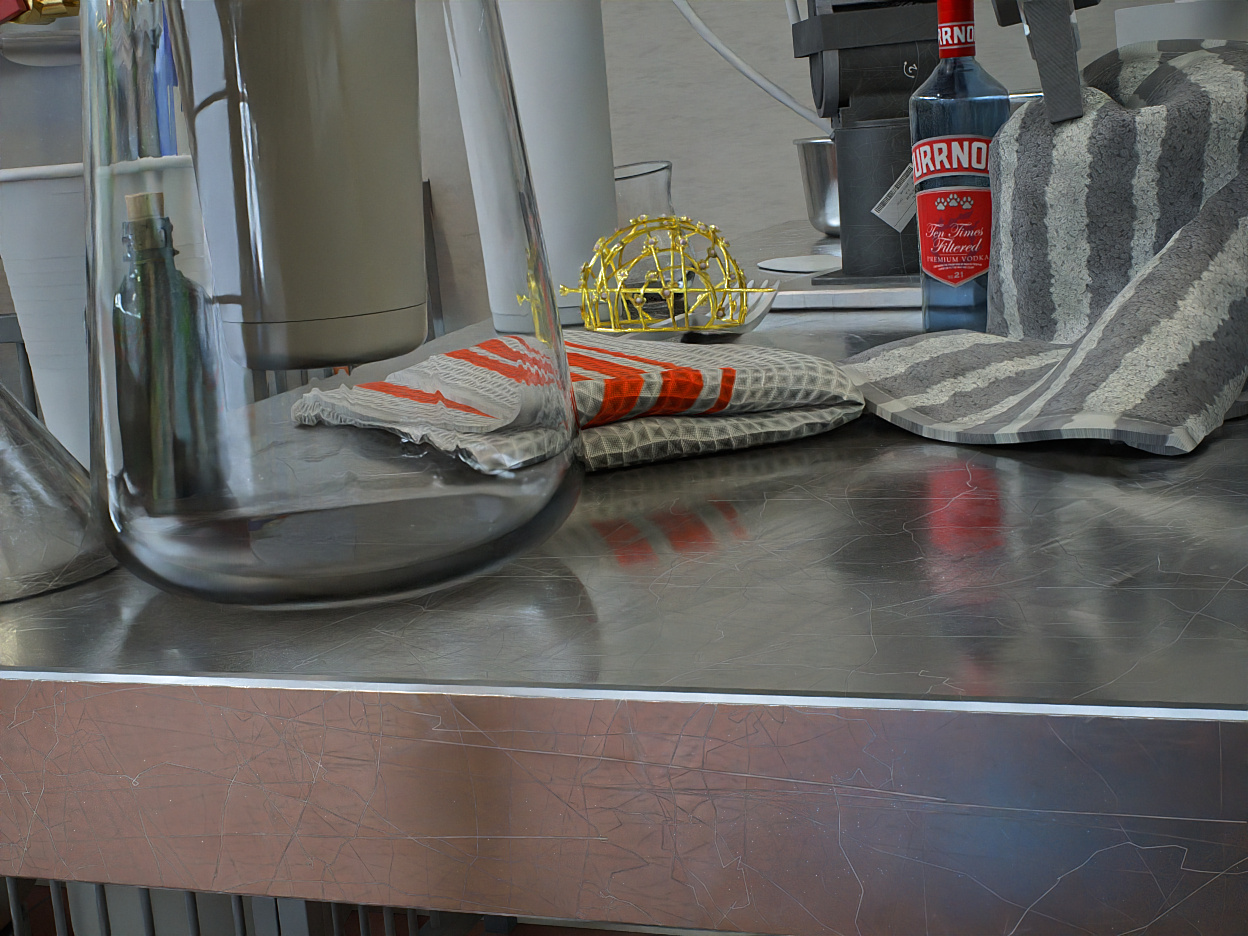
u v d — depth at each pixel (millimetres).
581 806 379
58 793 423
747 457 602
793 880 367
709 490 555
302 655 413
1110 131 661
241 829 408
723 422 605
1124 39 1184
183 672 407
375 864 399
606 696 373
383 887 399
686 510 530
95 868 424
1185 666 357
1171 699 339
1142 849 342
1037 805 347
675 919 378
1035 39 665
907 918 361
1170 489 508
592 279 1016
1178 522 471
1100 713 340
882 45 990
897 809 357
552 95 993
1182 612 393
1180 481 517
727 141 1850
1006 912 354
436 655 404
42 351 609
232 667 407
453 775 388
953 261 734
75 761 419
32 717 421
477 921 2011
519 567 478
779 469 578
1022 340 715
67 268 594
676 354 682
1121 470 538
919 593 424
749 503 533
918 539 474
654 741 371
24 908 2150
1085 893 348
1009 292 710
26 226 593
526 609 436
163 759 411
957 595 419
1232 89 656
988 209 729
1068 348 670
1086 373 588
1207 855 339
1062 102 670
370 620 438
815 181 1495
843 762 358
